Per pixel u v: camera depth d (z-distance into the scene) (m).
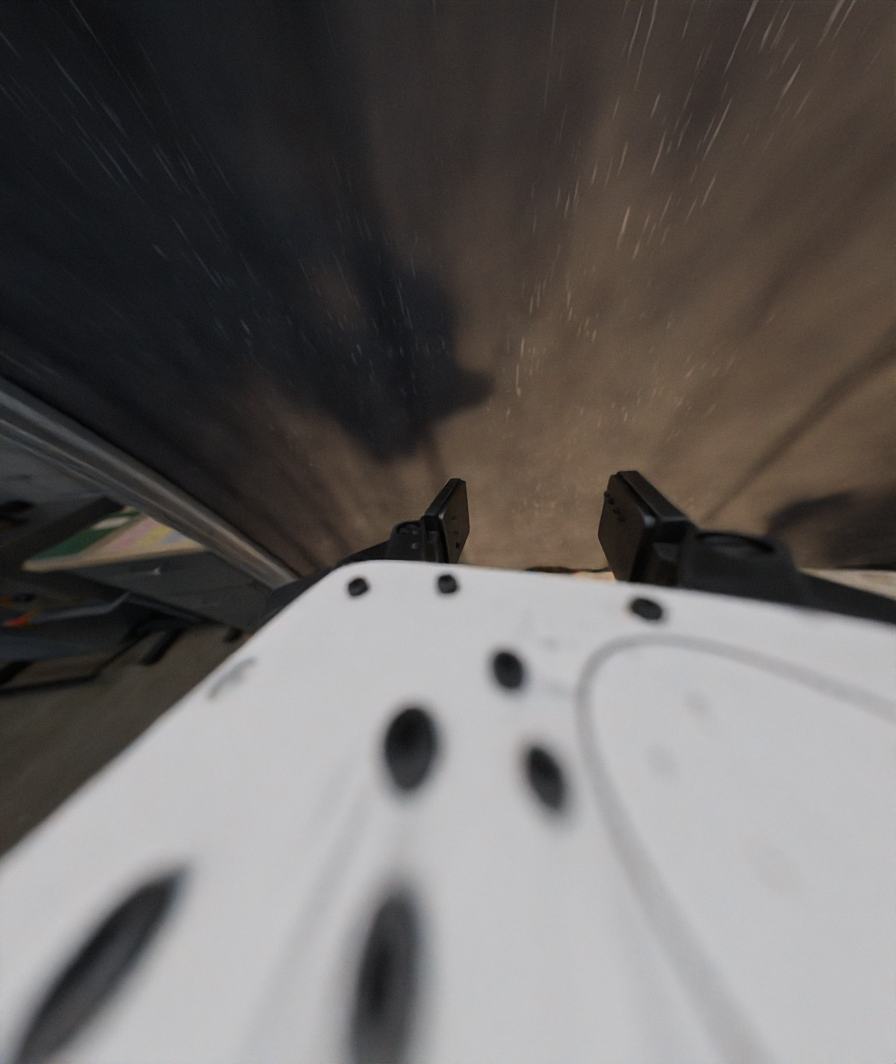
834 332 0.254
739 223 0.210
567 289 0.233
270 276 0.242
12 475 1.342
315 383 0.304
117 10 0.190
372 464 0.380
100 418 0.360
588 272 0.227
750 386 0.283
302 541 0.539
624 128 0.190
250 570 0.547
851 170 0.202
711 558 0.055
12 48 0.202
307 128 0.198
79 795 1.286
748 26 0.177
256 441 0.362
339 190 0.210
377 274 0.232
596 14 0.172
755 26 0.177
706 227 0.210
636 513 0.074
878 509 0.385
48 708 1.615
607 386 0.283
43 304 0.282
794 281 0.233
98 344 0.298
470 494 0.408
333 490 0.415
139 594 1.413
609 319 0.245
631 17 0.174
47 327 0.295
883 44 0.180
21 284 0.274
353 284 0.241
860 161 0.201
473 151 0.193
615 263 0.223
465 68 0.179
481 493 0.408
